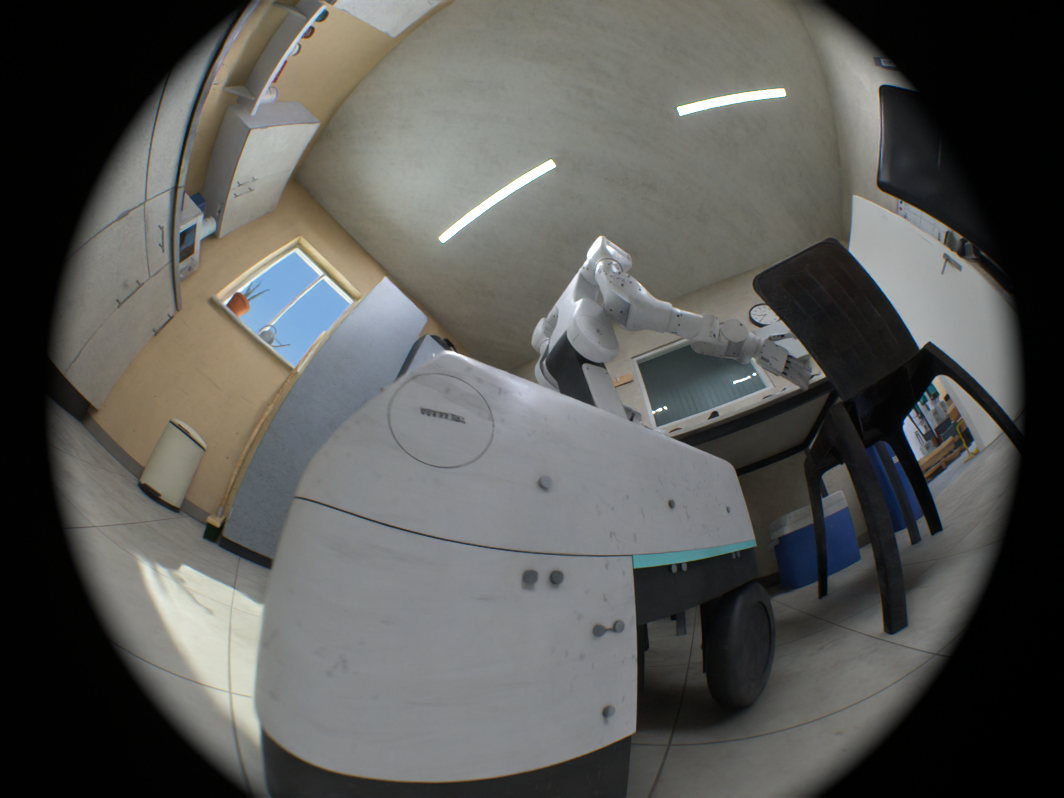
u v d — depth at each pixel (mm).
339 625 61
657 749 86
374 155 1311
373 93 864
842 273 318
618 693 83
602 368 670
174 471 366
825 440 355
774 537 785
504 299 2522
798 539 621
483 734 51
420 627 77
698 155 1251
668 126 1123
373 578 81
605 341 651
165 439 354
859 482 211
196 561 199
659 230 1850
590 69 853
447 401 155
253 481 631
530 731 58
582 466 177
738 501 270
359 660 55
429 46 637
